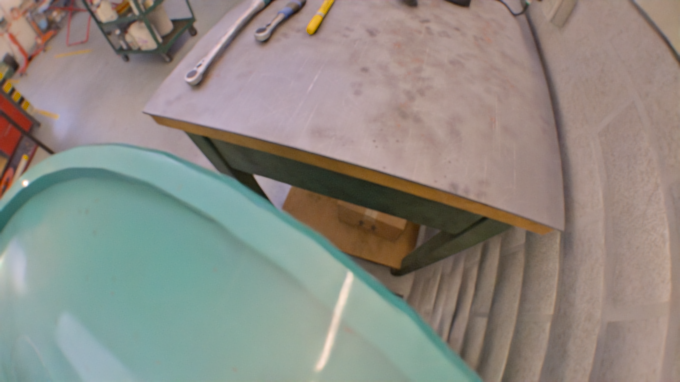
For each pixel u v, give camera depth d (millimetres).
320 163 307
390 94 312
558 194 268
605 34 213
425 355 82
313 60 333
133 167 107
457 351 471
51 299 91
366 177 304
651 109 146
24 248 99
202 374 89
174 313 98
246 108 300
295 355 95
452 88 321
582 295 214
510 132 299
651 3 94
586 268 222
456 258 680
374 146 282
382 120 296
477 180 271
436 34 369
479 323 434
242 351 95
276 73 323
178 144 1327
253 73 324
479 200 262
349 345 98
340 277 93
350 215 860
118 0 2425
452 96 316
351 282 92
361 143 283
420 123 296
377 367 94
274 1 404
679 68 95
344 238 955
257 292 104
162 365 88
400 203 402
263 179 1253
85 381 76
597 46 235
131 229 112
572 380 172
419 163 276
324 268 94
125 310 96
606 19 203
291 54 339
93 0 1386
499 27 400
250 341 97
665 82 119
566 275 254
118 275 102
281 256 95
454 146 286
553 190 270
